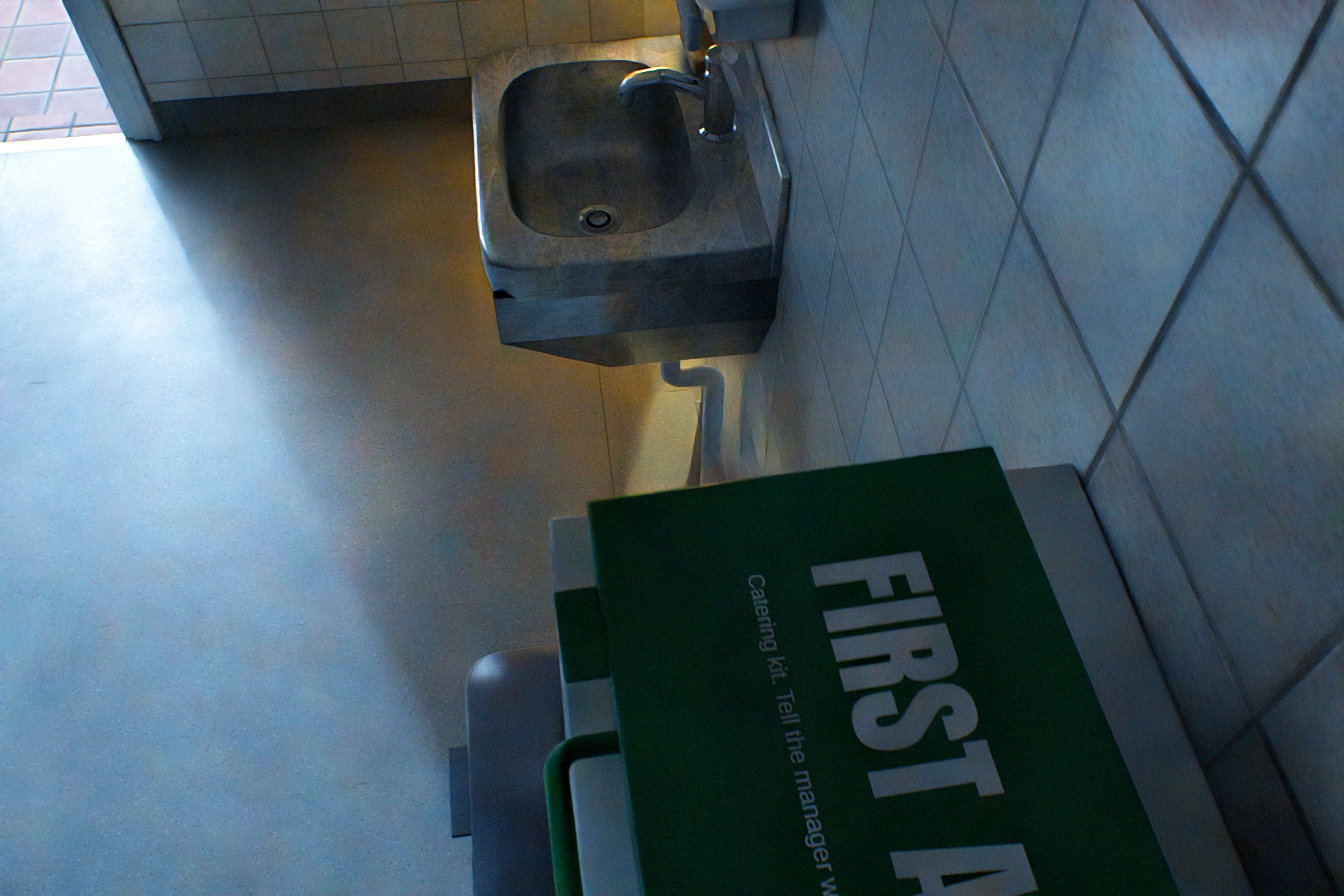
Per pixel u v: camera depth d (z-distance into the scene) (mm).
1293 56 387
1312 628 408
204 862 1750
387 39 2652
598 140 1567
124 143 2771
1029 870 385
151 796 1812
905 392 877
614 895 460
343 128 2802
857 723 416
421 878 1735
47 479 2179
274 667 1944
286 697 1911
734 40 1118
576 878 422
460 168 2711
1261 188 411
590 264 1272
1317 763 414
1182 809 480
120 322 2420
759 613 443
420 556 2073
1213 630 474
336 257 2534
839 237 1031
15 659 1955
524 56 1500
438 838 1770
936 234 768
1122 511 543
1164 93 469
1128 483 534
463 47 2693
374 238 2569
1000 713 419
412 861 1750
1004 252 654
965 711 419
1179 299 474
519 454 2209
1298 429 405
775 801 399
